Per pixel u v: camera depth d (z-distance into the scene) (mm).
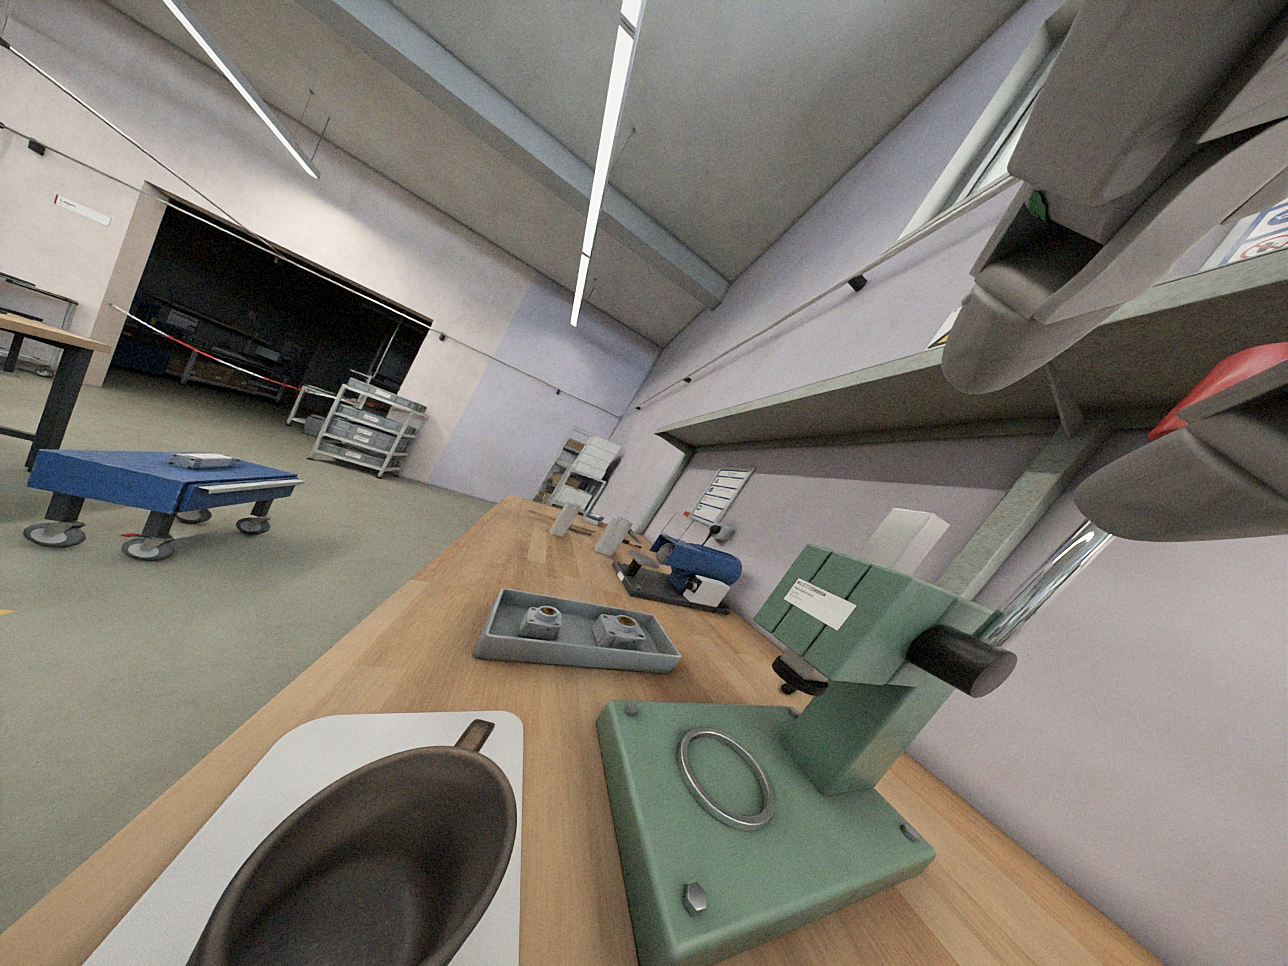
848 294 1167
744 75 1562
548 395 4365
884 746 274
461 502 3906
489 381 4081
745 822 212
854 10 1269
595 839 200
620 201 2448
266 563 1413
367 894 139
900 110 1489
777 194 2040
